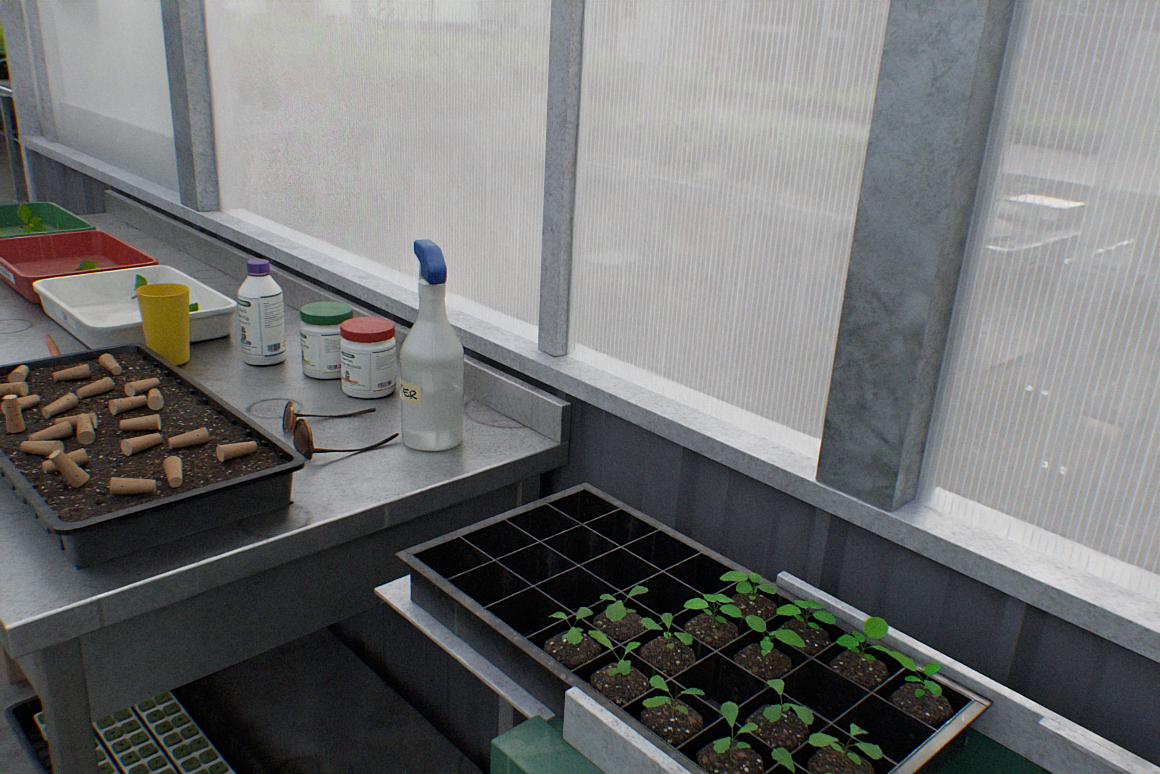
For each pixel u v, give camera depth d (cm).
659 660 93.4
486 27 147.4
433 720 199.8
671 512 132.9
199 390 139.6
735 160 119.0
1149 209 87.4
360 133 179.2
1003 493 102.9
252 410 148.7
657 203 129.7
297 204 202.4
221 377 160.4
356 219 186.6
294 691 195.4
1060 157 91.9
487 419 150.4
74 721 107.4
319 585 125.6
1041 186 93.6
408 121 167.3
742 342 124.1
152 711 180.8
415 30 160.4
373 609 209.2
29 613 98.9
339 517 120.3
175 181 246.2
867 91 104.6
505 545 117.1
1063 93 90.5
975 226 99.1
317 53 184.1
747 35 114.0
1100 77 88.0
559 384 144.0
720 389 128.5
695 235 126.1
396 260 179.4
